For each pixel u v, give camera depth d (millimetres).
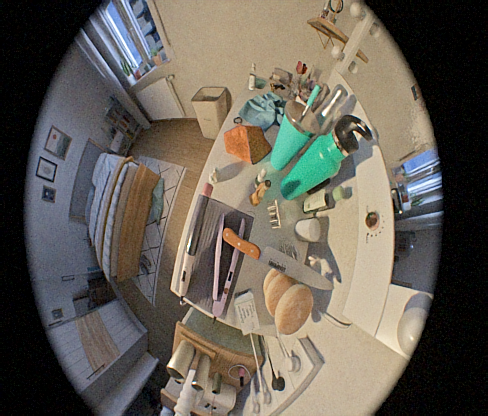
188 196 1132
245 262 284
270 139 337
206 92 820
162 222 1103
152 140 1354
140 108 1051
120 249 699
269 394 86
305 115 143
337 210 191
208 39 323
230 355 233
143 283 998
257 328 207
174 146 1267
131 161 728
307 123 138
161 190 1116
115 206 606
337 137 80
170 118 1283
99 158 663
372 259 53
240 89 732
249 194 311
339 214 181
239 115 357
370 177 70
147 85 639
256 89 395
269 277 245
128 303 947
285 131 182
